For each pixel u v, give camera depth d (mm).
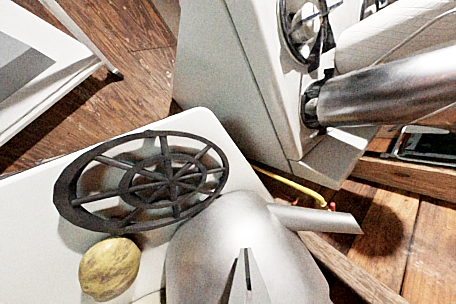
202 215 166
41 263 105
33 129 574
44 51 429
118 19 637
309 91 252
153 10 702
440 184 284
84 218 103
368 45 258
